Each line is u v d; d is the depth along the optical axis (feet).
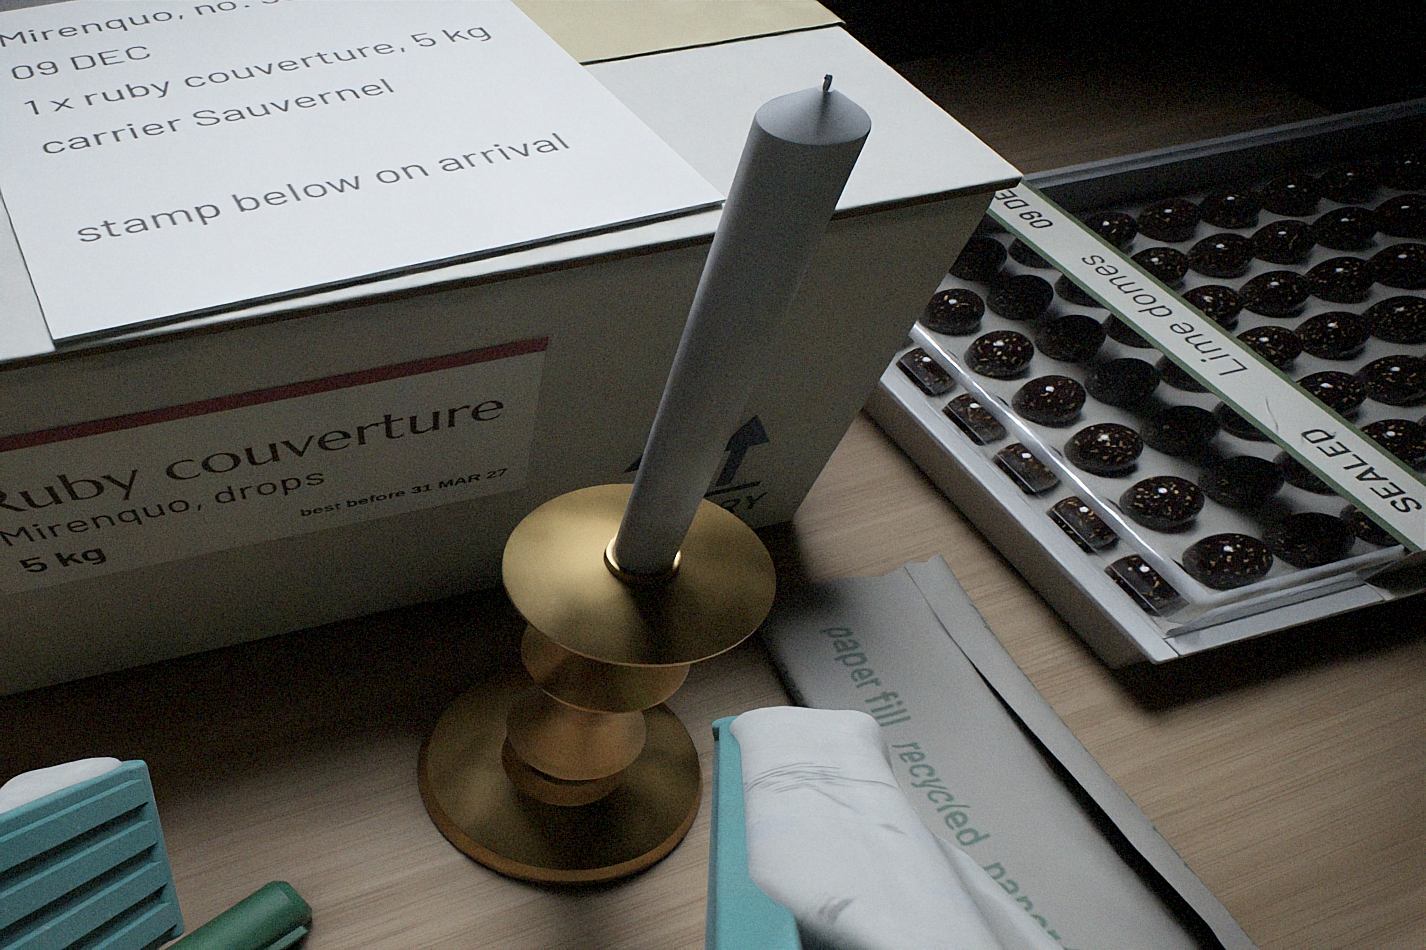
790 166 0.342
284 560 1.028
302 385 0.785
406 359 0.791
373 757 1.107
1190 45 1.976
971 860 0.212
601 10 0.942
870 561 1.252
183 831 1.060
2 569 0.908
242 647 1.194
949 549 1.260
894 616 1.148
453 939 0.989
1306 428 1.151
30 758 1.113
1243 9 5.261
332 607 1.156
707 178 0.789
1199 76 1.908
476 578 1.186
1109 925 0.941
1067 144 1.783
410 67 0.885
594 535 0.653
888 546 1.265
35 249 0.741
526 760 0.930
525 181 0.779
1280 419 1.160
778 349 0.915
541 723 0.894
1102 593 1.102
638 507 0.562
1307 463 1.120
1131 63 1.940
